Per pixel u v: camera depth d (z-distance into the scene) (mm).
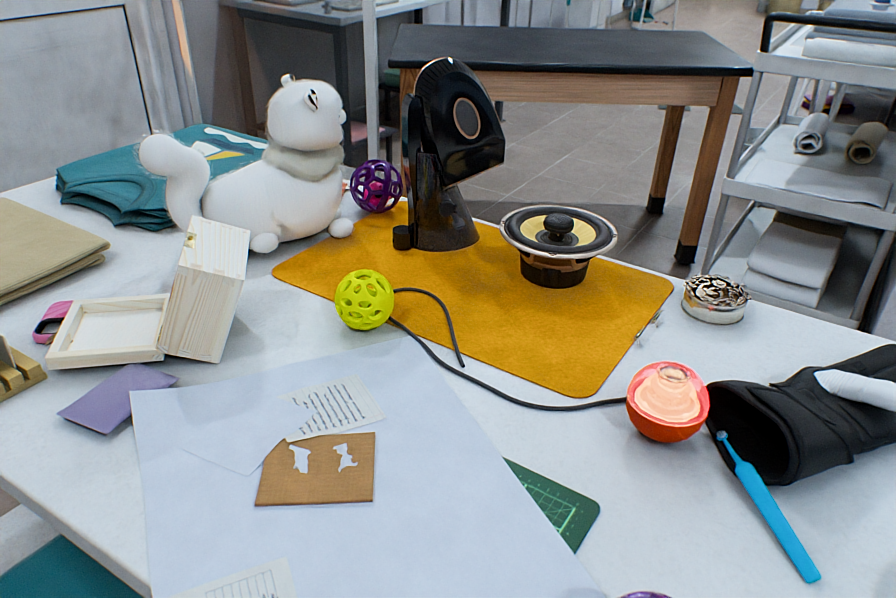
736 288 923
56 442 701
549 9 5777
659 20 7194
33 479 660
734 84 2356
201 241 794
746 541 619
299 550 593
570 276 966
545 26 5812
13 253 969
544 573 580
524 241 937
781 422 654
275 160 1005
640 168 3613
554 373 812
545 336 876
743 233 2617
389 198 1194
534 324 899
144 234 1090
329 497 638
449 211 1030
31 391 766
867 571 598
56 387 773
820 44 1925
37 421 726
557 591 567
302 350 842
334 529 613
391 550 595
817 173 2191
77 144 2869
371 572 575
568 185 3396
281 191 1002
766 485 663
